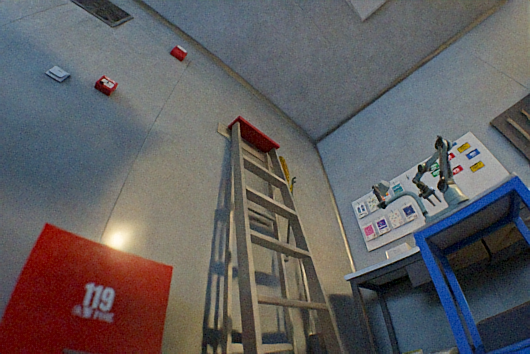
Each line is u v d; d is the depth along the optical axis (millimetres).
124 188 855
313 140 3160
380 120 2477
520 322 445
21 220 522
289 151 2350
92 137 853
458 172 1578
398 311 1485
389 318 1456
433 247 859
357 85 2555
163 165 1070
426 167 1094
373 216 2023
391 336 1370
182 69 1697
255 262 1160
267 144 1812
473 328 722
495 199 610
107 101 1003
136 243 776
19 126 628
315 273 1050
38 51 806
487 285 1119
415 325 1346
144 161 998
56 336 336
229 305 815
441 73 2065
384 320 1526
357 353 1311
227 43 2147
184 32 2025
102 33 1212
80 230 650
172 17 1906
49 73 805
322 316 916
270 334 959
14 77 672
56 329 344
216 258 1002
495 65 1599
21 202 543
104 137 898
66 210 645
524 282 950
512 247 852
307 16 1983
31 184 590
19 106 653
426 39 2106
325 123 2958
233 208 1271
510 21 1554
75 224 647
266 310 1028
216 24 1999
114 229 741
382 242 1842
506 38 1560
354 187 2357
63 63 895
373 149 2382
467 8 1793
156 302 537
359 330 1481
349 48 2224
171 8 1843
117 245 720
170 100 1379
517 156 1258
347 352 1249
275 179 1475
